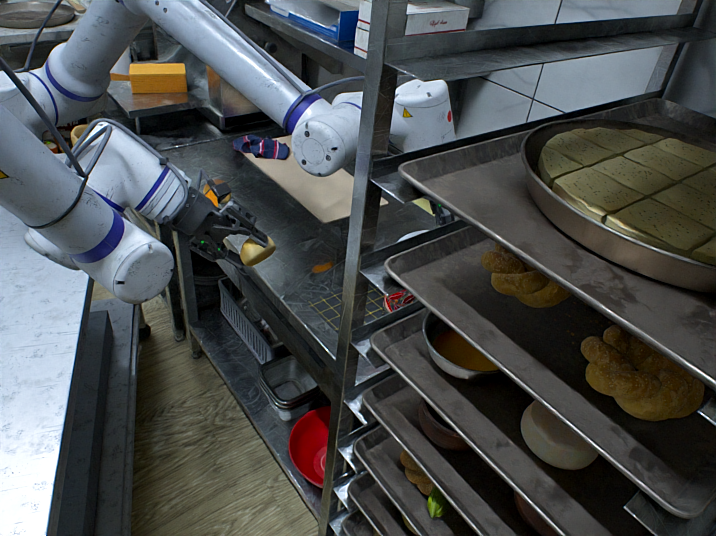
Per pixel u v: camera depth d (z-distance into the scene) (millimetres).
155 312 2230
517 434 634
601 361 515
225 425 1820
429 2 1128
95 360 1588
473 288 648
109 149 808
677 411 478
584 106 1083
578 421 498
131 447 1492
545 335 592
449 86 1296
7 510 740
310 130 866
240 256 981
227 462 1708
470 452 755
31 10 2579
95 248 696
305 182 1486
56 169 614
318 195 1434
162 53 2014
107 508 1332
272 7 1416
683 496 441
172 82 1752
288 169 1539
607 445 479
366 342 736
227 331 1907
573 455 583
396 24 492
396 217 1390
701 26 871
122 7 1147
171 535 1505
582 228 491
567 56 597
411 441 761
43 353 977
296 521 1575
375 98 529
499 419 650
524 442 625
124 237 730
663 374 502
